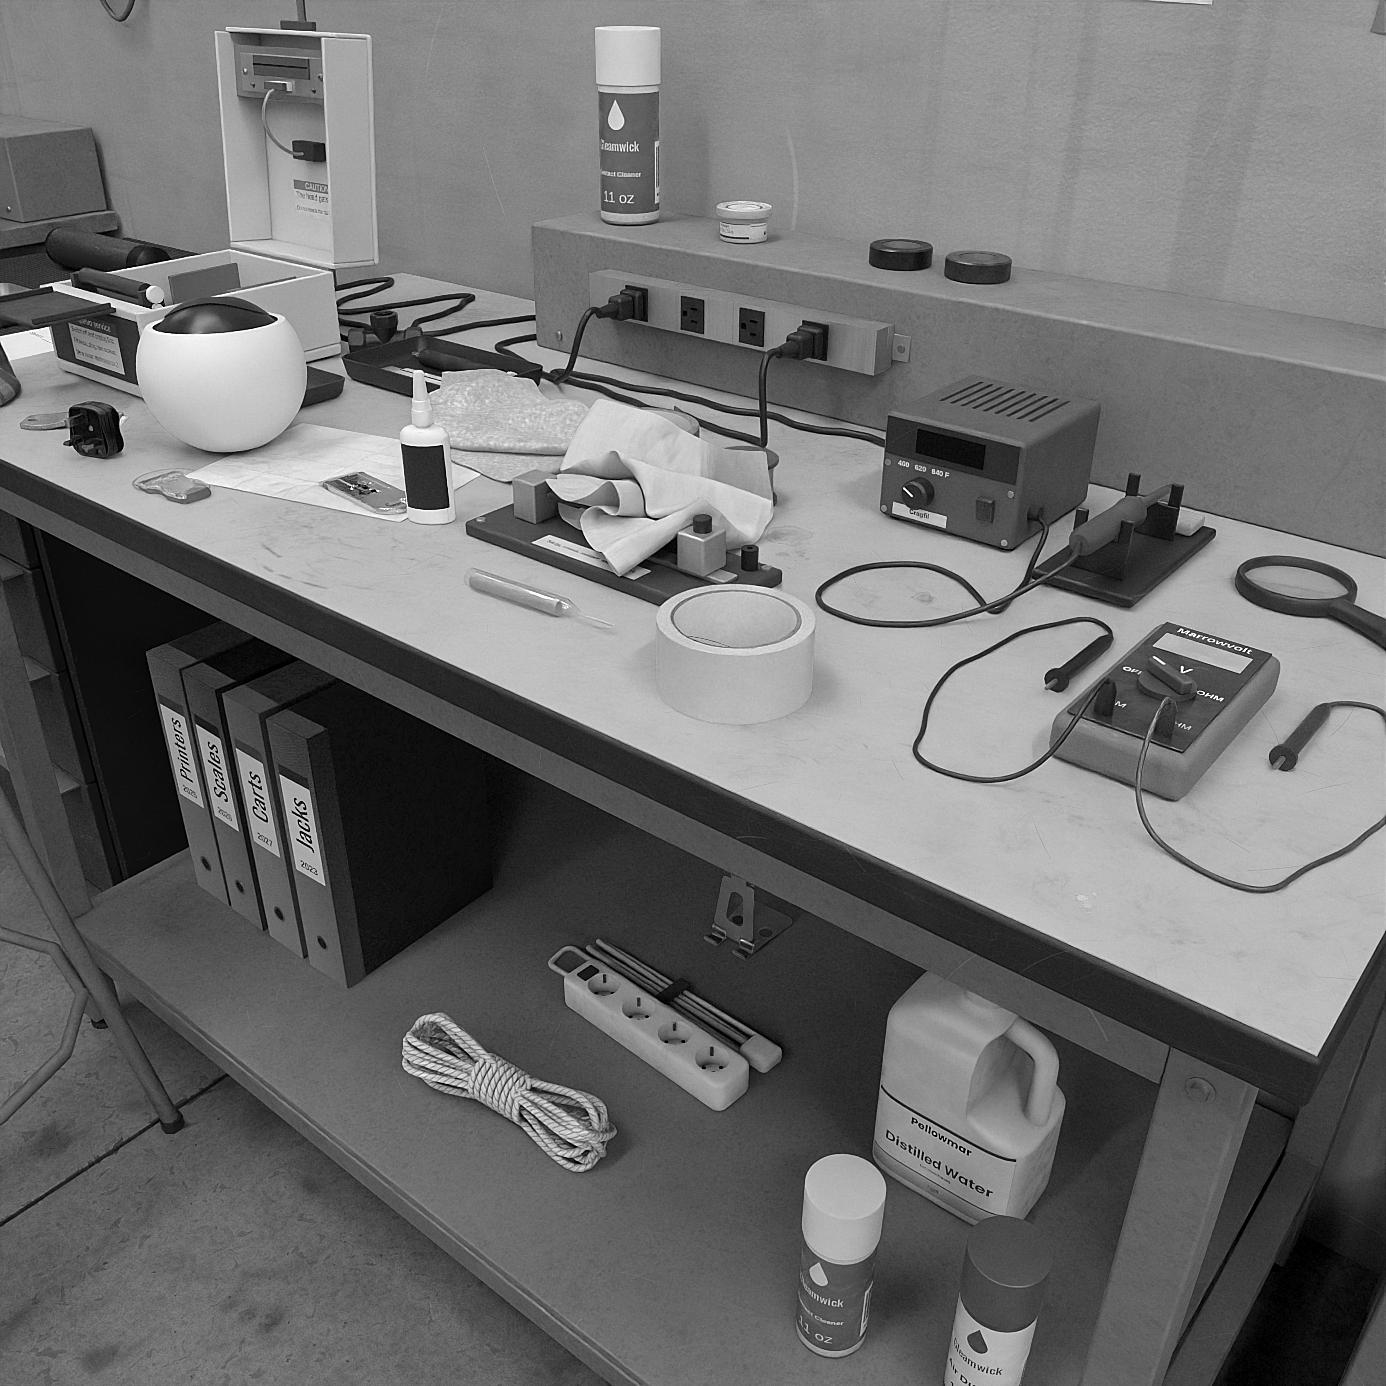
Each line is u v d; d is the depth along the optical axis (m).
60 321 1.284
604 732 0.803
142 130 2.184
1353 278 1.123
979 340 1.186
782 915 1.740
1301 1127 1.397
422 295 1.766
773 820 0.733
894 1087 1.315
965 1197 1.308
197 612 1.845
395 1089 1.478
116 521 1.106
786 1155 1.401
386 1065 1.509
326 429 1.285
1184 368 1.078
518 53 1.611
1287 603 0.942
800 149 1.417
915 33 1.285
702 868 1.832
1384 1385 0.899
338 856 1.532
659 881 1.807
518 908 1.755
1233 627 0.931
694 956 1.675
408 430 1.047
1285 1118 1.446
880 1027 1.567
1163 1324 0.734
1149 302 1.176
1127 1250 0.729
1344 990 0.609
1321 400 1.020
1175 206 1.194
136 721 1.824
